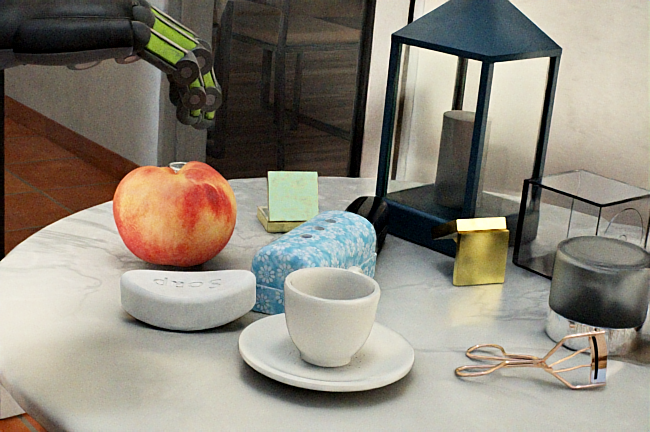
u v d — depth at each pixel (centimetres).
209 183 85.6
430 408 69.1
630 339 79.0
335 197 110.2
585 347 78.9
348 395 69.8
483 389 72.2
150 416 65.1
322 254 80.2
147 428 63.8
